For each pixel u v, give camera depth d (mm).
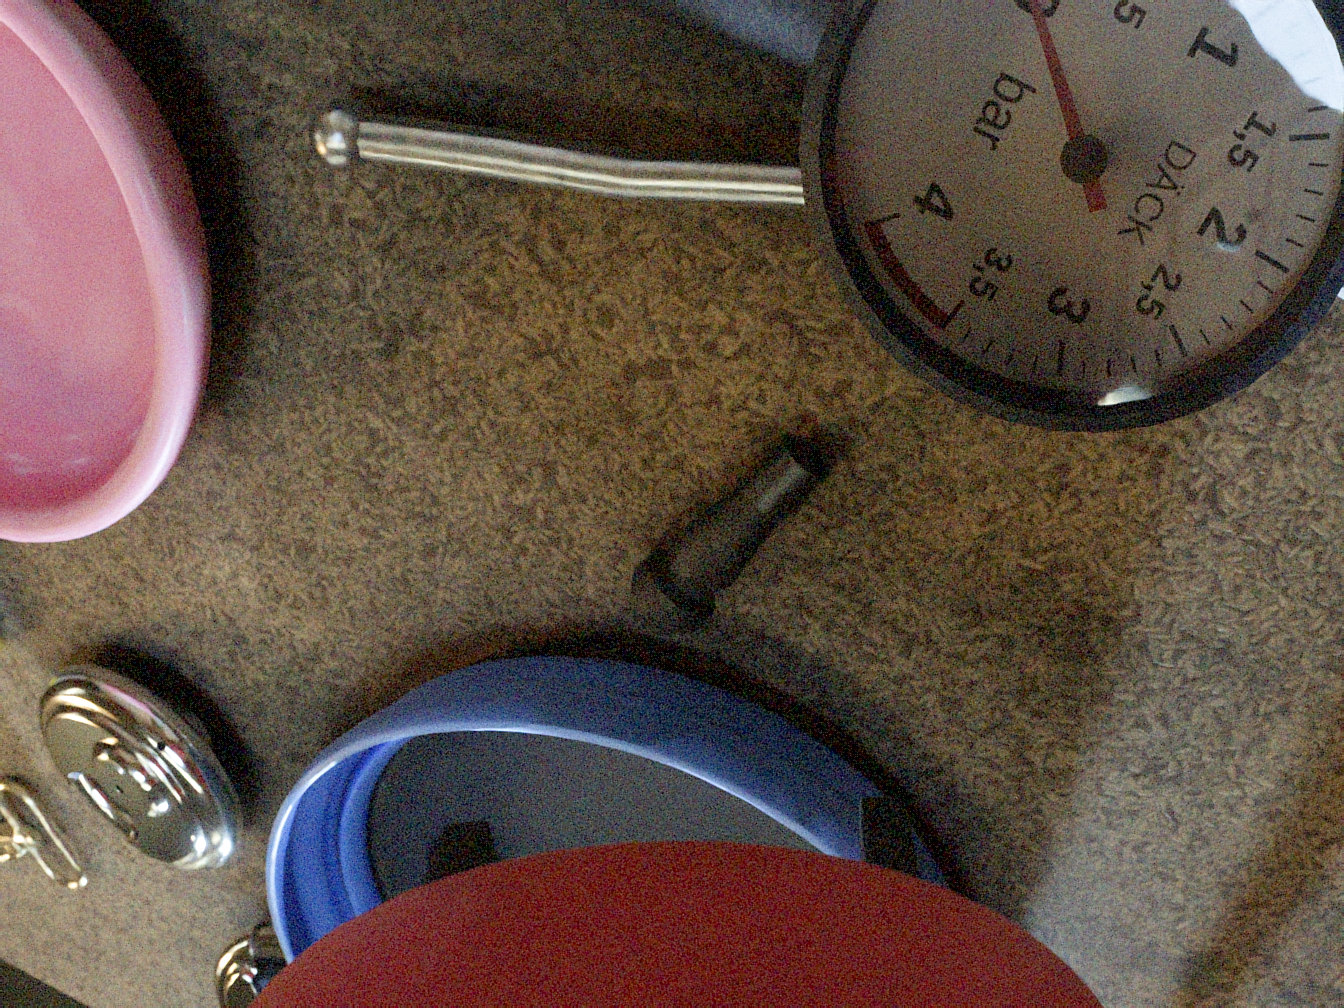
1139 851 234
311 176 186
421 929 76
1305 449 166
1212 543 183
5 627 301
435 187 182
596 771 264
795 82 154
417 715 231
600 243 181
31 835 365
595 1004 65
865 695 230
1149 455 177
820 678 231
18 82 177
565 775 268
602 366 197
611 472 212
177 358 187
